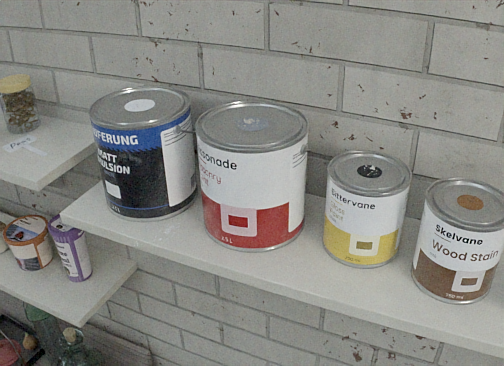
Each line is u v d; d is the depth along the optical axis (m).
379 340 0.897
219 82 0.768
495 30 0.561
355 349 0.936
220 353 1.132
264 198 0.634
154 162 0.692
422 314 0.576
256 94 0.751
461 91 0.617
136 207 0.726
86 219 0.747
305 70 0.697
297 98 0.725
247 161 0.604
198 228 0.726
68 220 0.760
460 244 0.542
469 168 0.663
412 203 0.729
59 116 0.966
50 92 0.944
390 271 0.642
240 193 0.630
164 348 1.228
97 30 0.818
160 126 0.670
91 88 0.890
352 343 0.931
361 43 0.643
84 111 0.928
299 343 0.995
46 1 0.834
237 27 0.708
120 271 1.062
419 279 0.610
